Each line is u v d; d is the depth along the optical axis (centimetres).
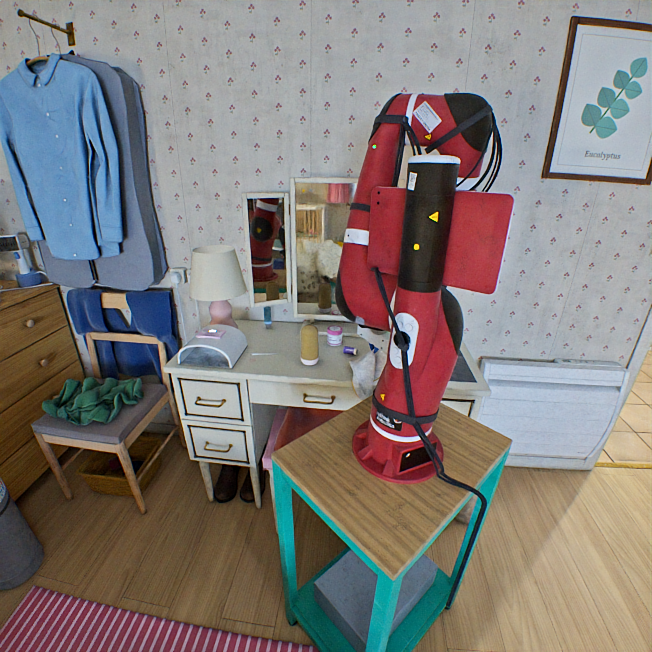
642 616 104.2
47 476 158.9
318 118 117.8
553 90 105.4
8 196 142.9
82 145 112.1
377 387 71.3
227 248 135.5
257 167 127.0
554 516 143.2
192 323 158.7
